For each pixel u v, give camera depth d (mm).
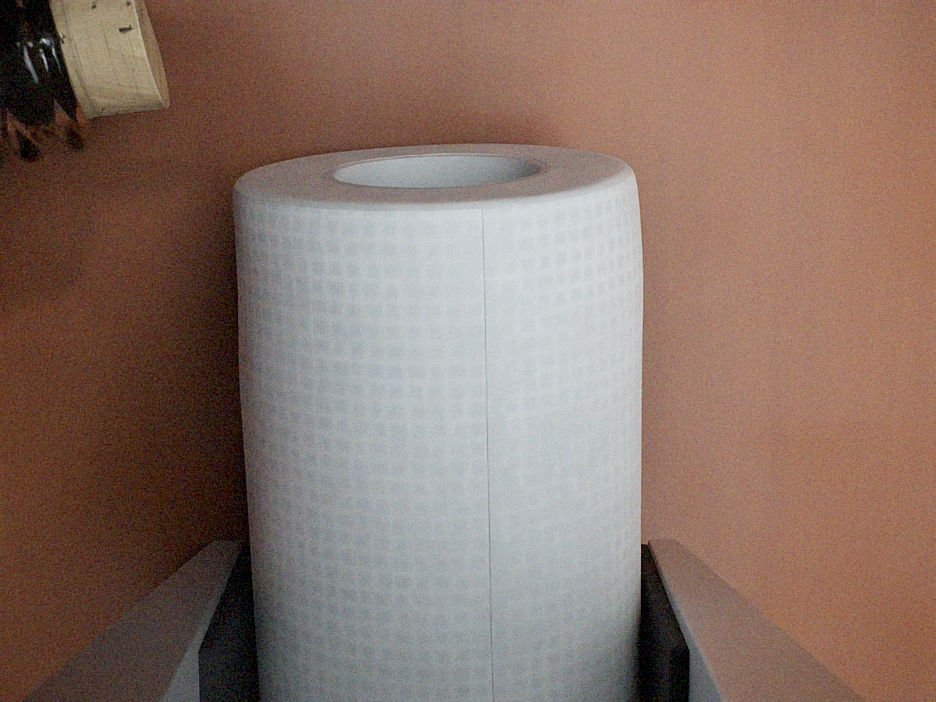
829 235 190
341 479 148
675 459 196
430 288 141
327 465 149
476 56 180
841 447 198
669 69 183
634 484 160
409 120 181
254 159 180
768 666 141
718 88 184
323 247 143
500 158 168
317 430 148
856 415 197
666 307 190
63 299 182
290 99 179
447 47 179
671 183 186
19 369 183
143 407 186
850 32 184
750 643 147
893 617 205
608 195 148
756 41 183
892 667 207
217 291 184
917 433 198
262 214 147
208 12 175
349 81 179
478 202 140
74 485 188
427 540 147
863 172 189
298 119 179
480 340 142
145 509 190
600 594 156
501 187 147
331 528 150
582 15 180
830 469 198
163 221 181
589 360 149
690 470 196
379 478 147
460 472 146
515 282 142
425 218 139
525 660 152
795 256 190
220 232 182
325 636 154
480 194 144
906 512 201
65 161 178
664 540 182
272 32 177
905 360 196
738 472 197
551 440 148
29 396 184
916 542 202
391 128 181
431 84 180
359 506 148
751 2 182
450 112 181
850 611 204
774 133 186
